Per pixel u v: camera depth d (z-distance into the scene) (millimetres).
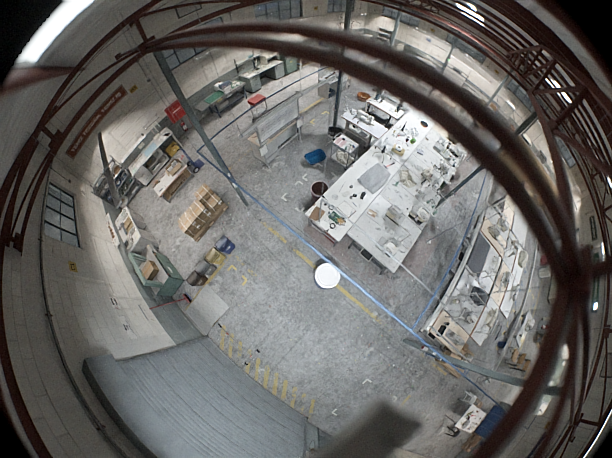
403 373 3993
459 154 4342
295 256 4633
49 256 1033
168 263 4265
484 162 396
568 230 227
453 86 309
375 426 356
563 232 252
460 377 3852
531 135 4537
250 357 4058
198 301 4333
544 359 234
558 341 209
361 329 4270
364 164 4308
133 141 3979
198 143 5449
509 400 3312
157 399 1560
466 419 2853
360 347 4176
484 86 5006
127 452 479
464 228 4812
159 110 4032
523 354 3139
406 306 4370
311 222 4424
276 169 5141
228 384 3158
